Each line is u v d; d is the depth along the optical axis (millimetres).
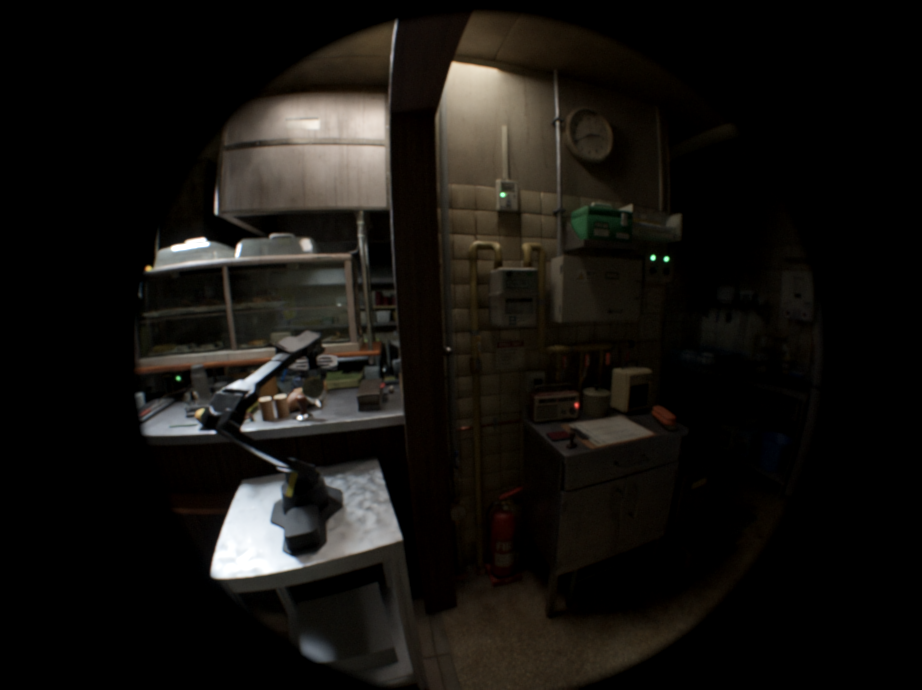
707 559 1401
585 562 1159
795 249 1931
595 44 955
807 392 1594
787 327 2100
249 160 1144
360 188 1305
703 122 1418
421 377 1040
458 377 1322
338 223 2024
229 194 1147
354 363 3315
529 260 1210
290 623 995
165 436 880
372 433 1232
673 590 1256
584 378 1511
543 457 1178
